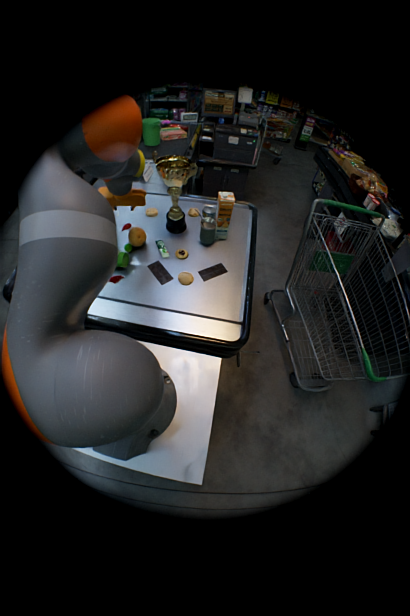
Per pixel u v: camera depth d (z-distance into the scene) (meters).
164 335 0.679
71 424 0.192
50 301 0.209
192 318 0.769
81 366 0.212
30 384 0.190
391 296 1.024
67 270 0.212
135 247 0.925
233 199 0.822
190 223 1.051
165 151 1.527
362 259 1.257
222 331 0.751
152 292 0.801
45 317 0.209
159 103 4.223
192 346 0.748
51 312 0.213
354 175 1.431
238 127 1.739
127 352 0.252
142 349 0.280
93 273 0.239
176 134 1.677
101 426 0.204
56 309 0.217
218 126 1.710
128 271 0.847
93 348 0.232
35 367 0.197
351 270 1.315
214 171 2.028
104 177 0.444
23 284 0.198
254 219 1.065
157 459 0.502
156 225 1.020
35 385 0.190
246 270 0.898
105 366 0.223
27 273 0.197
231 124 1.917
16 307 0.198
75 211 0.212
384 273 1.095
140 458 0.499
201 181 2.757
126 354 0.249
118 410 0.214
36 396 0.188
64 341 0.234
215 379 0.635
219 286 0.846
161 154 1.489
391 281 1.045
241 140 1.734
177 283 0.836
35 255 0.196
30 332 0.200
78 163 0.272
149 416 0.262
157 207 1.105
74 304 0.240
